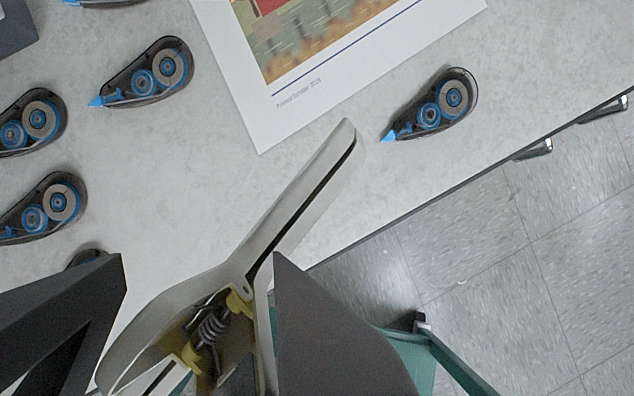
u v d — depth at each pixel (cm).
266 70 44.1
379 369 8.1
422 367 113.4
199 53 43.9
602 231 138.7
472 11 45.1
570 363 137.9
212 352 16.2
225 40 43.9
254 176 44.1
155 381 19.4
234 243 44.0
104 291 13.4
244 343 15.1
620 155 139.2
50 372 12.0
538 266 137.6
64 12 43.3
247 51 44.0
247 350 14.8
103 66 43.5
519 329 137.1
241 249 15.8
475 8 45.2
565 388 137.7
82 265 13.1
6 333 9.8
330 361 8.4
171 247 43.7
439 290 136.0
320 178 15.4
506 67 45.5
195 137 43.9
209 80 44.0
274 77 44.1
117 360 11.8
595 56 45.9
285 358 8.6
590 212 138.6
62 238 43.1
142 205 43.5
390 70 44.9
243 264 15.5
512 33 45.5
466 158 45.2
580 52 45.8
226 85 44.0
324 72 44.4
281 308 10.5
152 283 43.5
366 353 8.6
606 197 138.9
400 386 7.6
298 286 11.7
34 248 43.0
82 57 43.4
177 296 12.1
